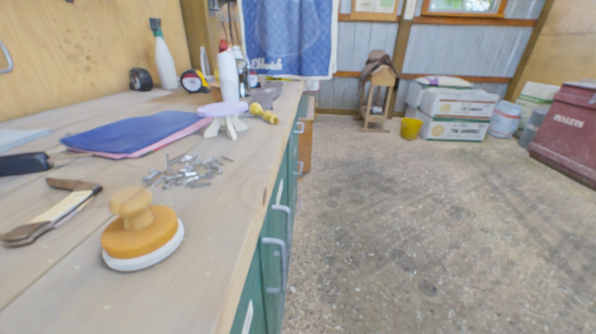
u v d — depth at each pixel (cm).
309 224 147.6
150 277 18.7
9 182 29.9
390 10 307.0
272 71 124.2
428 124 278.5
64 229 23.0
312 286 109.8
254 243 26.1
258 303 41.9
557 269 122.9
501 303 105.5
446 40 324.7
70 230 22.9
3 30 49.7
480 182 200.5
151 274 18.9
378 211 161.2
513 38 320.0
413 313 100.4
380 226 147.8
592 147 192.7
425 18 310.4
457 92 293.2
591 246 138.2
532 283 115.1
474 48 327.7
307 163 193.2
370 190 184.1
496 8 303.7
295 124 106.2
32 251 20.5
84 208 25.8
